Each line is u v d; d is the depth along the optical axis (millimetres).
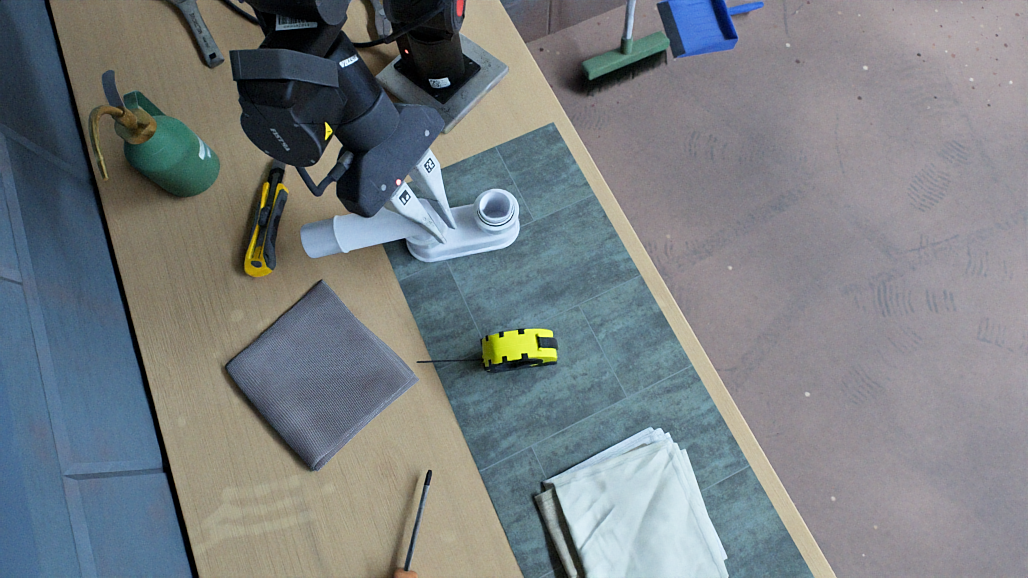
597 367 607
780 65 1786
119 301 640
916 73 1774
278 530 558
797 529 556
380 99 434
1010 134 1702
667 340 616
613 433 585
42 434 456
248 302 633
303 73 350
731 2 1867
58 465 459
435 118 500
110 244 674
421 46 629
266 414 581
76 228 623
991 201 1632
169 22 759
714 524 557
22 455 429
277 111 350
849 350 1496
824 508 1372
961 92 1751
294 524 560
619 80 1771
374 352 607
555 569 545
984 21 1837
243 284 640
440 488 570
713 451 579
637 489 556
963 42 1811
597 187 677
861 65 1785
